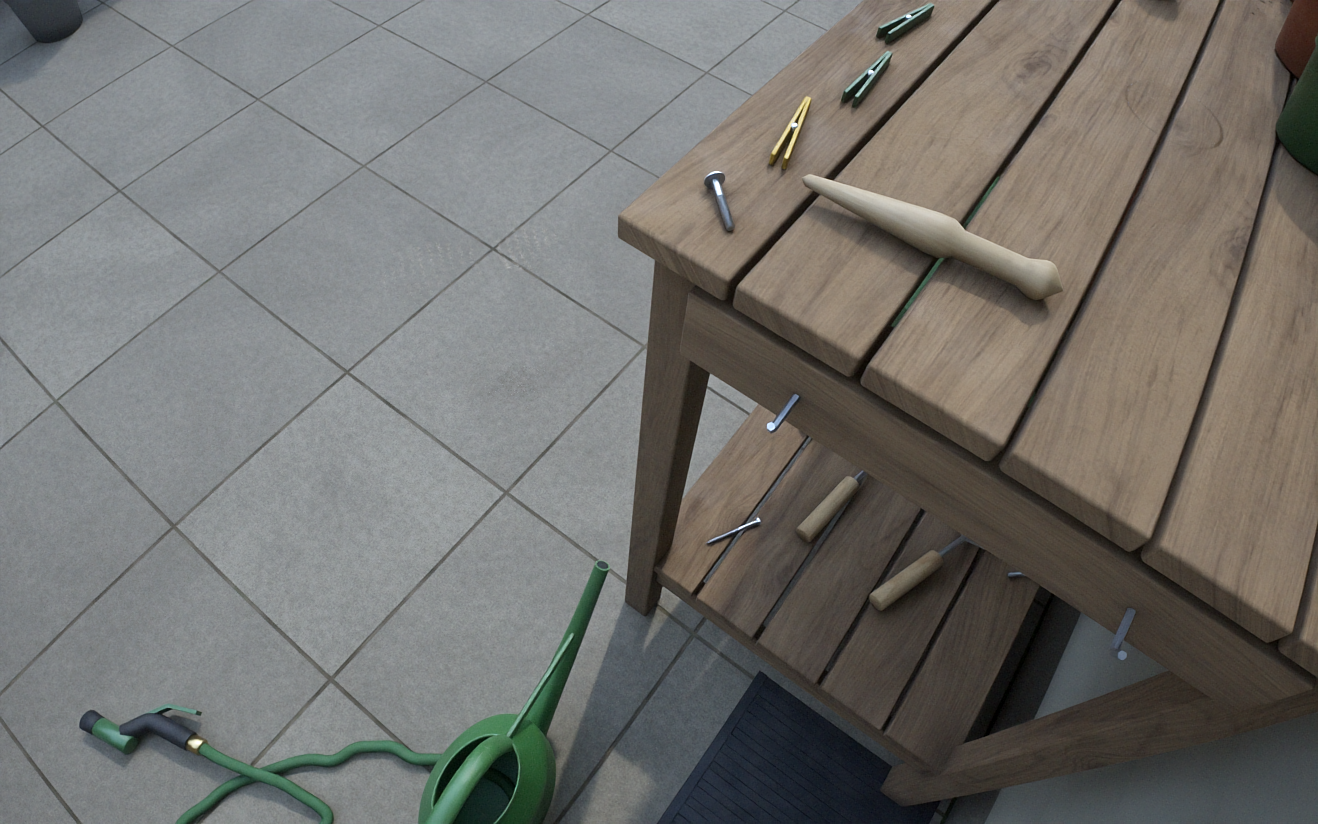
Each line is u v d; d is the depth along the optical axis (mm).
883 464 489
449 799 794
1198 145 568
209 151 1687
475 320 1488
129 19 1948
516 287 1537
